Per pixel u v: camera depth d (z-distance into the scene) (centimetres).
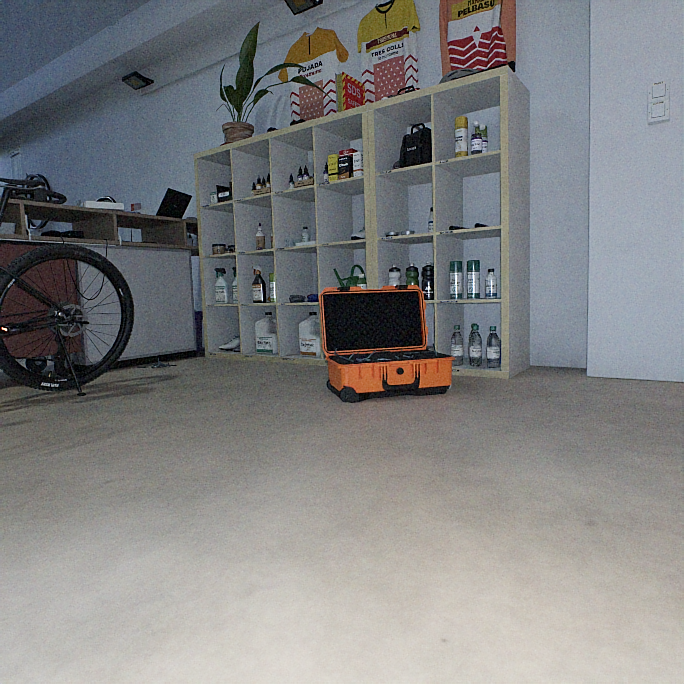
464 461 129.5
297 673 58.8
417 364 205.2
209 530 95.8
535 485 112.2
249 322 351.4
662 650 60.2
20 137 601.0
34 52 563.2
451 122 268.9
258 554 86.4
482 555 83.7
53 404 216.9
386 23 307.3
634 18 215.1
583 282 263.1
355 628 66.5
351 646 63.1
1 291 217.4
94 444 155.1
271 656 61.7
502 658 60.1
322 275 303.9
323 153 301.1
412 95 255.5
